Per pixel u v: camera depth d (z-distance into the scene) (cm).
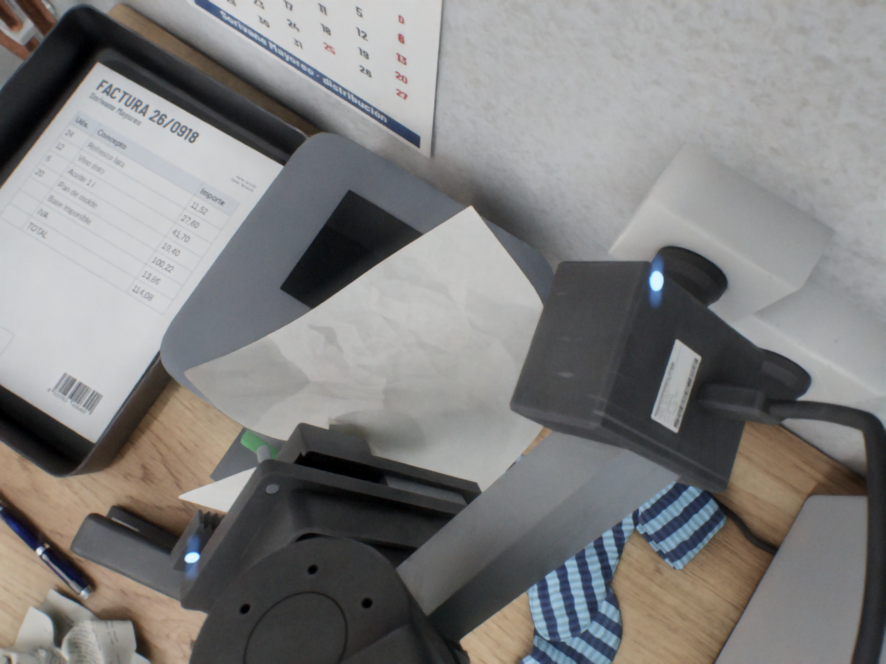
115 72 65.8
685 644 57.1
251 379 41.6
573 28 34.6
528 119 44.0
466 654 25.0
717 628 57.4
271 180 63.6
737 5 27.9
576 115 40.6
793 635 48.8
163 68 64.8
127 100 65.2
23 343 60.4
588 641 56.7
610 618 57.1
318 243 46.9
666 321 19.1
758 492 59.6
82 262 62.0
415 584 23.3
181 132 64.6
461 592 22.0
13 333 60.6
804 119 30.8
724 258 36.5
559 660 55.6
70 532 58.8
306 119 67.2
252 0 52.3
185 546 27.2
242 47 61.6
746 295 38.3
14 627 57.2
